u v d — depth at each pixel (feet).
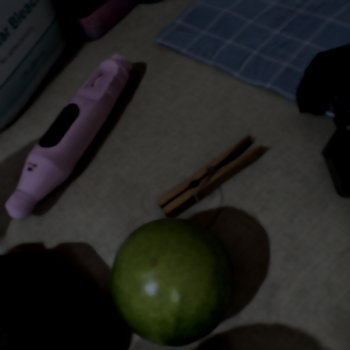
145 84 0.889
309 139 0.684
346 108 0.560
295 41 0.834
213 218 0.645
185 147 0.750
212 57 0.872
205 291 0.427
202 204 0.666
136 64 0.942
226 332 0.538
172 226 0.476
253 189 0.656
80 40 1.071
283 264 0.571
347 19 0.826
